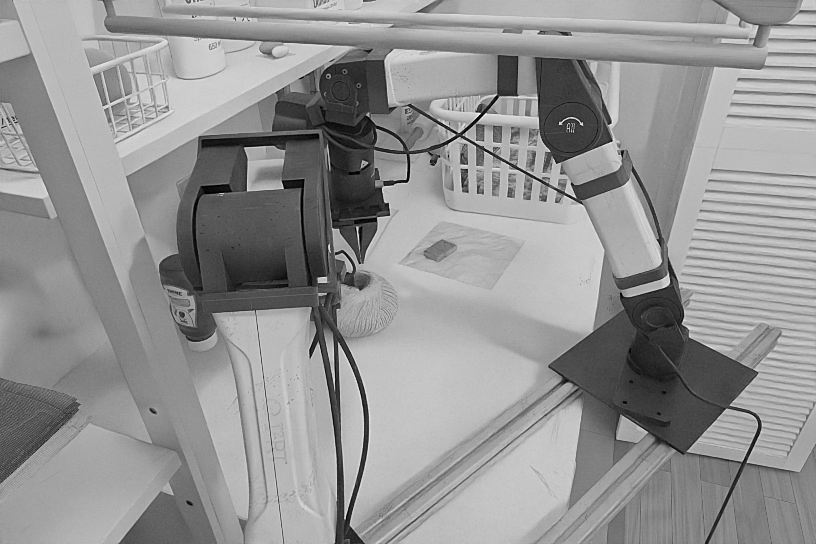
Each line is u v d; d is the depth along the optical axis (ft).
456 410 2.543
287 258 1.205
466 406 2.561
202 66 2.428
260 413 1.281
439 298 3.231
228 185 1.279
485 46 1.085
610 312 6.067
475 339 2.933
